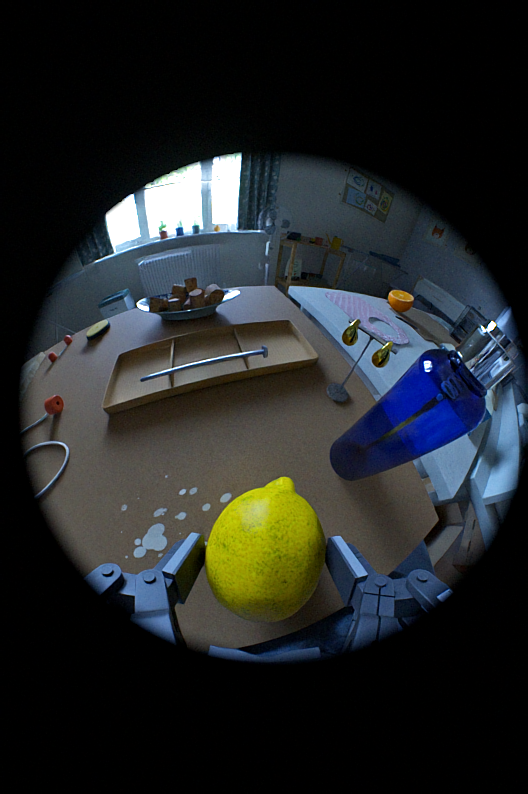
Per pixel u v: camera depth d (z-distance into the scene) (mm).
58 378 165
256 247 1371
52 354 175
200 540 71
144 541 94
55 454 105
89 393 161
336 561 62
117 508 103
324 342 268
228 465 146
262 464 150
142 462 132
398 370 262
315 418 184
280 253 1471
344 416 190
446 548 345
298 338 255
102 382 175
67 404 144
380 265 1863
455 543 581
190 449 148
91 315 1103
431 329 488
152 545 94
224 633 59
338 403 199
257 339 245
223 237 1166
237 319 280
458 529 391
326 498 138
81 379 172
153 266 1072
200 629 58
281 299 353
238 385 196
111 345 220
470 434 195
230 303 318
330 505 135
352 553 60
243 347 231
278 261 1555
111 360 199
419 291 1460
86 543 71
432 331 475
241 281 1684
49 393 145
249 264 1528
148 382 181
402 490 145
